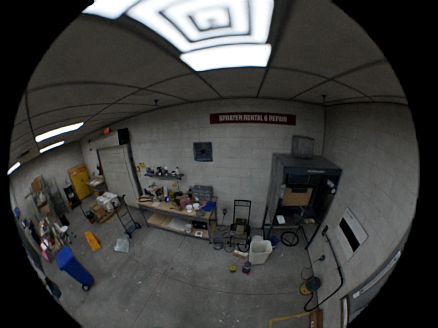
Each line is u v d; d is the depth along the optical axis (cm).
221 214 301.5
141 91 108.7
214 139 240.5
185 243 258.6
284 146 211.1
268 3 11.4
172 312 102.2
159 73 76.3
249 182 254.0
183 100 200.1
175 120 245.0
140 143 288.1
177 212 238.5
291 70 68.2
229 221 303.9
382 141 42.1
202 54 57.9
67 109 58.1
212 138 240.7
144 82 86.7
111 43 22.3
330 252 115.0
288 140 205.2
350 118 96.4
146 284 146.8
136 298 111.0
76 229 219.7
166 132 259.6
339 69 36.0
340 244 97.7
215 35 37.6
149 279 159.2
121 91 89.1
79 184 385.3
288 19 17.0
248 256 216.2
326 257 119.8
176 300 126.8
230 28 30.3
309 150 174.7
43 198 115.9
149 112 251.9
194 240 267.9
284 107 186.2
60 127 89.1
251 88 139.0
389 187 31.8
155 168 302.3
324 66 43.0
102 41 17.3
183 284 160.5
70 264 67.9
